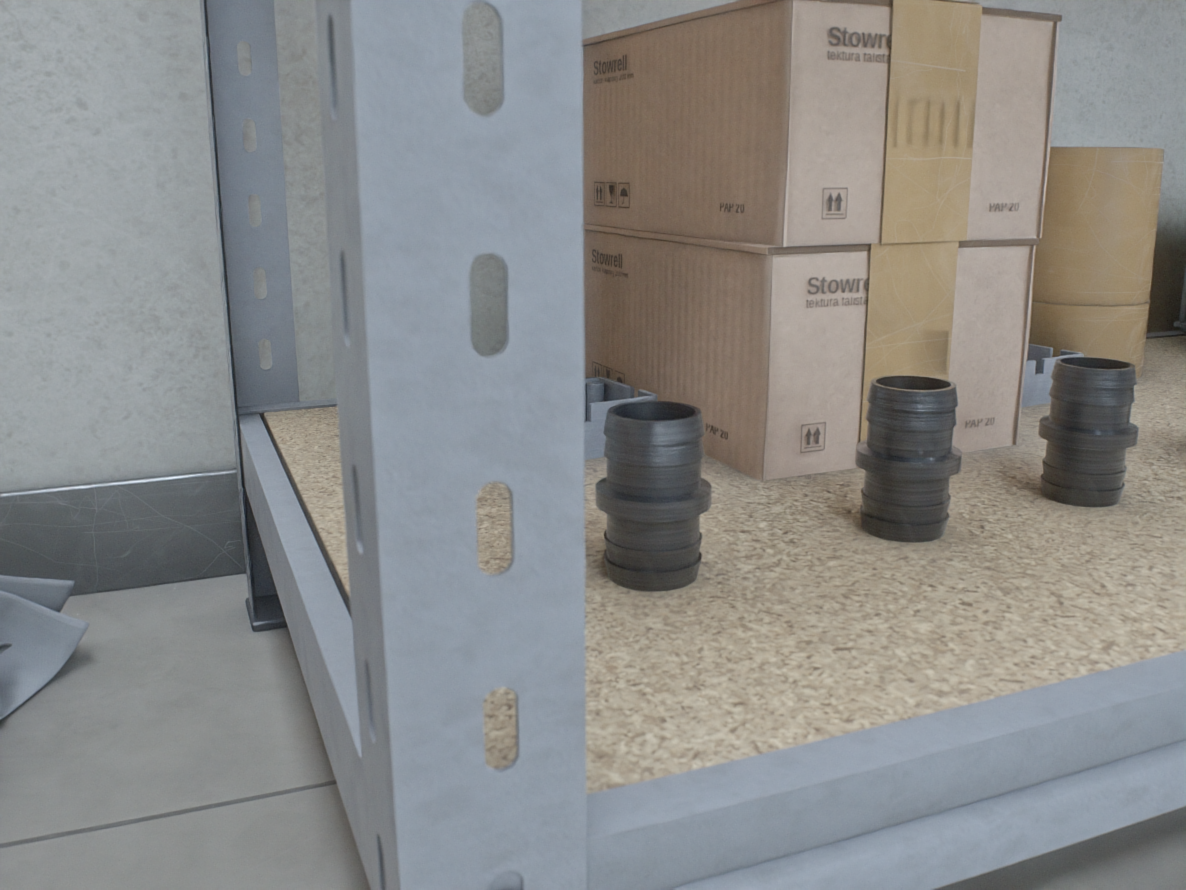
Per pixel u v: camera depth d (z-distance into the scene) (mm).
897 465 380
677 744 255
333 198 196
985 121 470
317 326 674
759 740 256
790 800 234
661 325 535
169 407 652
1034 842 269
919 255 470
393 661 191
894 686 282
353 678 289
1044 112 485
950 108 458
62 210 605
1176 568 362
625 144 554
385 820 211
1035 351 651
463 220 178
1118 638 309
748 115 451
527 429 191
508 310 184
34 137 591
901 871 253
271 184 587
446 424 185
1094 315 661
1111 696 272
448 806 202
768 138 441
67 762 467
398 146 171
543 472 194
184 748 480
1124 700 270
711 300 488
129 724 501
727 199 472
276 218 592
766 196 446
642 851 222
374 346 177
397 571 188
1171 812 426
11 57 578
